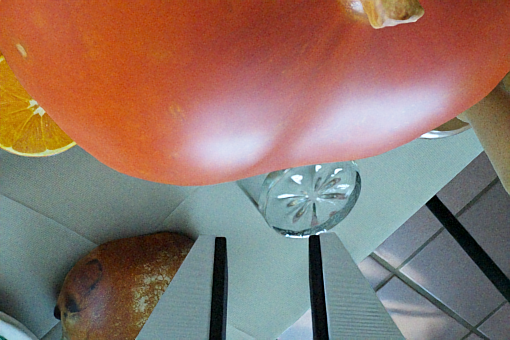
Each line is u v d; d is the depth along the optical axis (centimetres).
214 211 67.7
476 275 205.3
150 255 64.4
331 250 18.6
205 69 35.7
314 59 37.6
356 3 37.0
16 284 65.4
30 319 67.5
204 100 36.6
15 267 64.6
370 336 16.1
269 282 73.4
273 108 38.2
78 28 34.8
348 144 43.4
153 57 35.1
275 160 42.6
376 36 38.6
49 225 63.6
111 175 63.0
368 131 42.5
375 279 195.2
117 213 64.9
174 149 38.4
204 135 38.0
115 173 63.1
